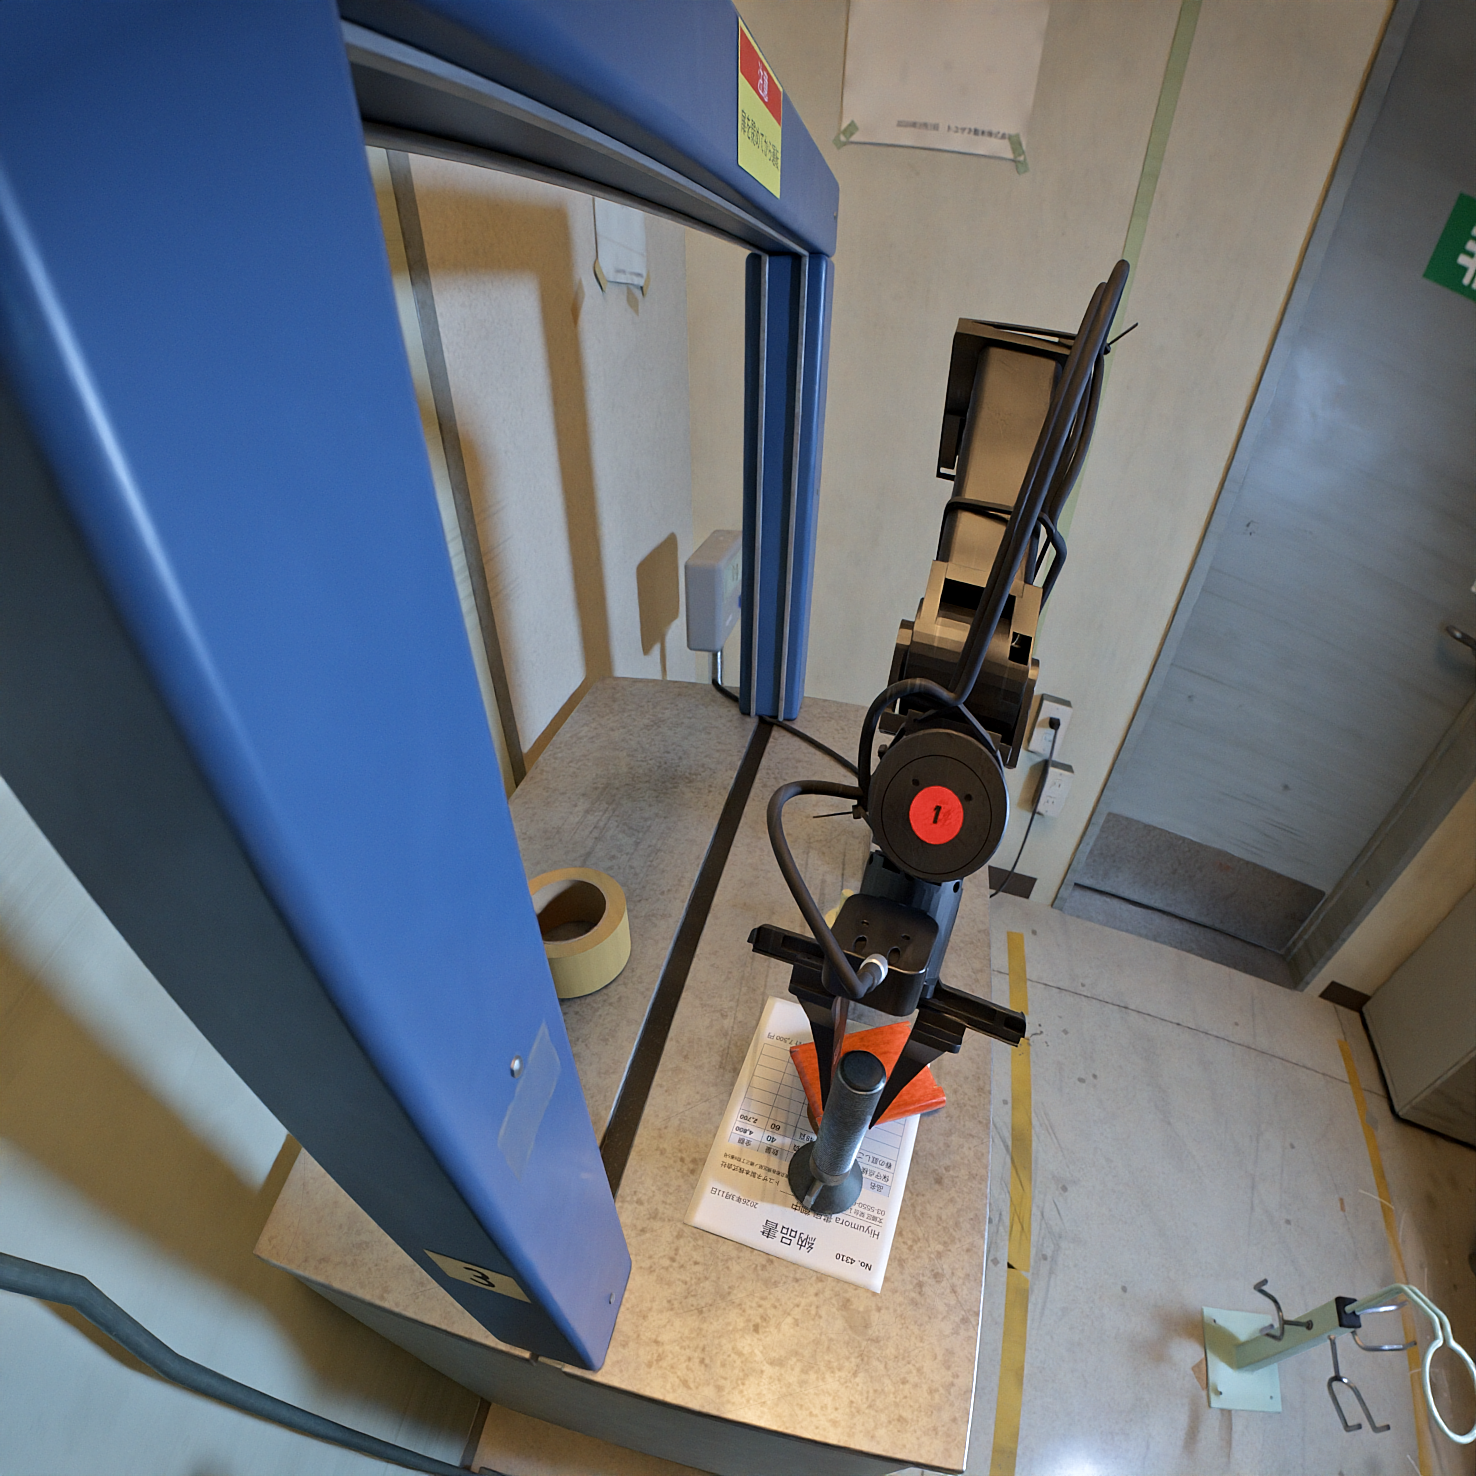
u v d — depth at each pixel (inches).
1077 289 23.71
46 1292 10.28
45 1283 10.23
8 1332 11.15
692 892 25.06
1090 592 40.18
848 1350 16.93
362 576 3.57
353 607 3.60
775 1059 21.16
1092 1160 52.07
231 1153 18.33
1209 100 13.02
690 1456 31.96
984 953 23.29
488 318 16.49
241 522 2.54
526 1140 9.08
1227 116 13.26
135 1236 14.95
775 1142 19.77
